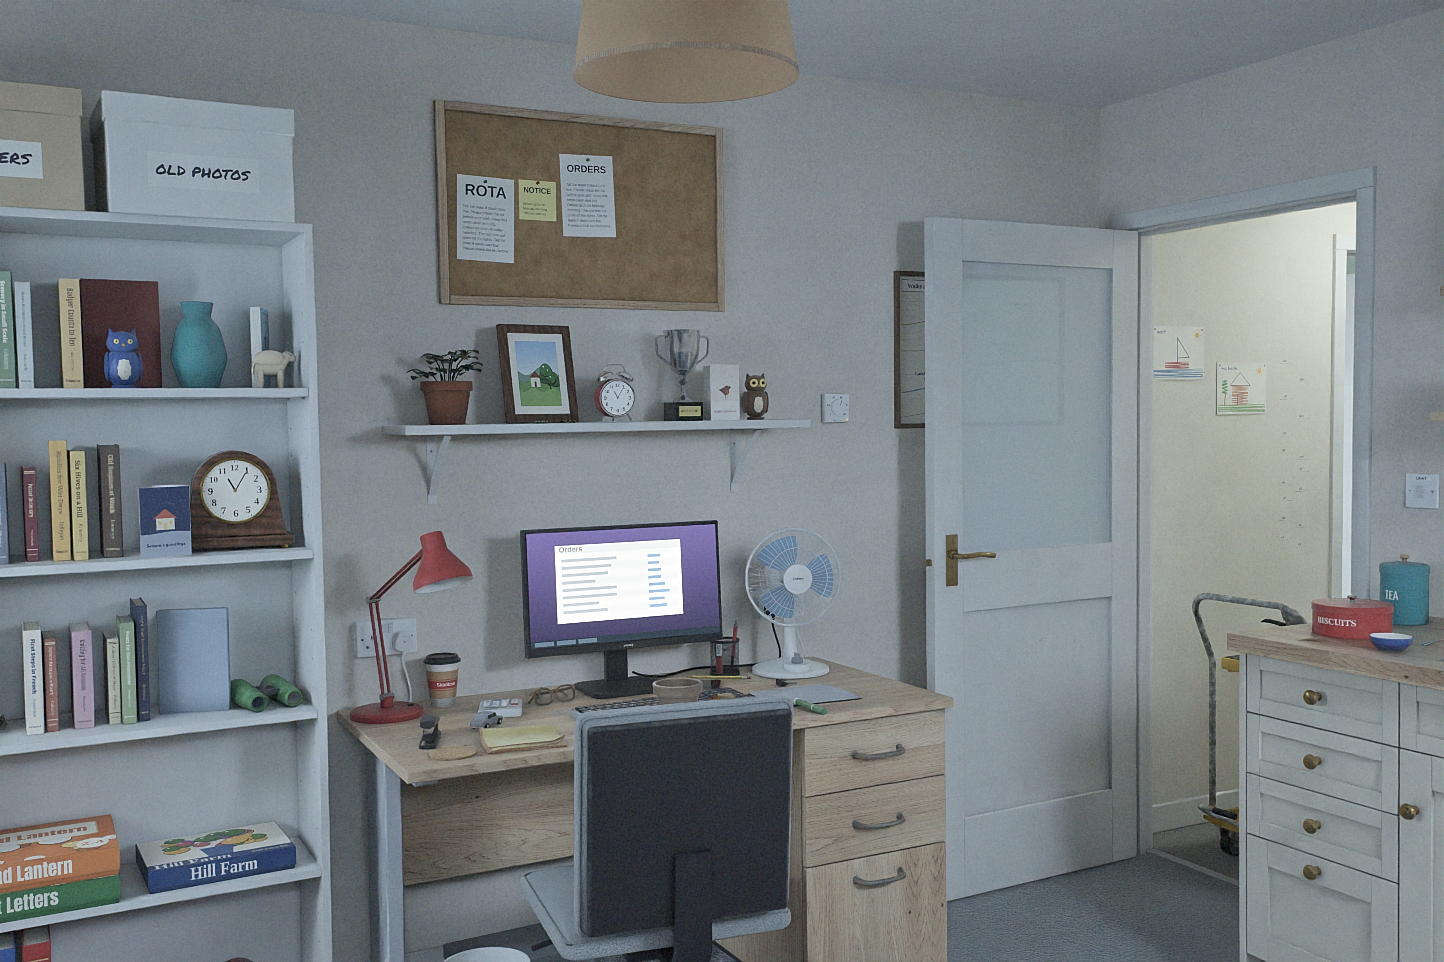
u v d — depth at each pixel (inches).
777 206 150.93
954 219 152.68
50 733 111.20
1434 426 133.69
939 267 151.91
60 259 116.99
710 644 144.21
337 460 129.63
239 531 118.05
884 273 157.96
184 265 121.55
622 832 98.13
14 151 105.45
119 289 116.46
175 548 114.14
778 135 150.61
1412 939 112.04
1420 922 111.34
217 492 117.17
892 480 159.71
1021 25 134.38
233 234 117.01
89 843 112.23
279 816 127.38
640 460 144.40
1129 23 134.45
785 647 145.26
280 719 116.85
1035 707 162.44
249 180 113.53
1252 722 125.29
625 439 143.49
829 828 126.90
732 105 147.78
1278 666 122.49
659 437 145.34
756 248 149.91
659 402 145.16
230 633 124.64
